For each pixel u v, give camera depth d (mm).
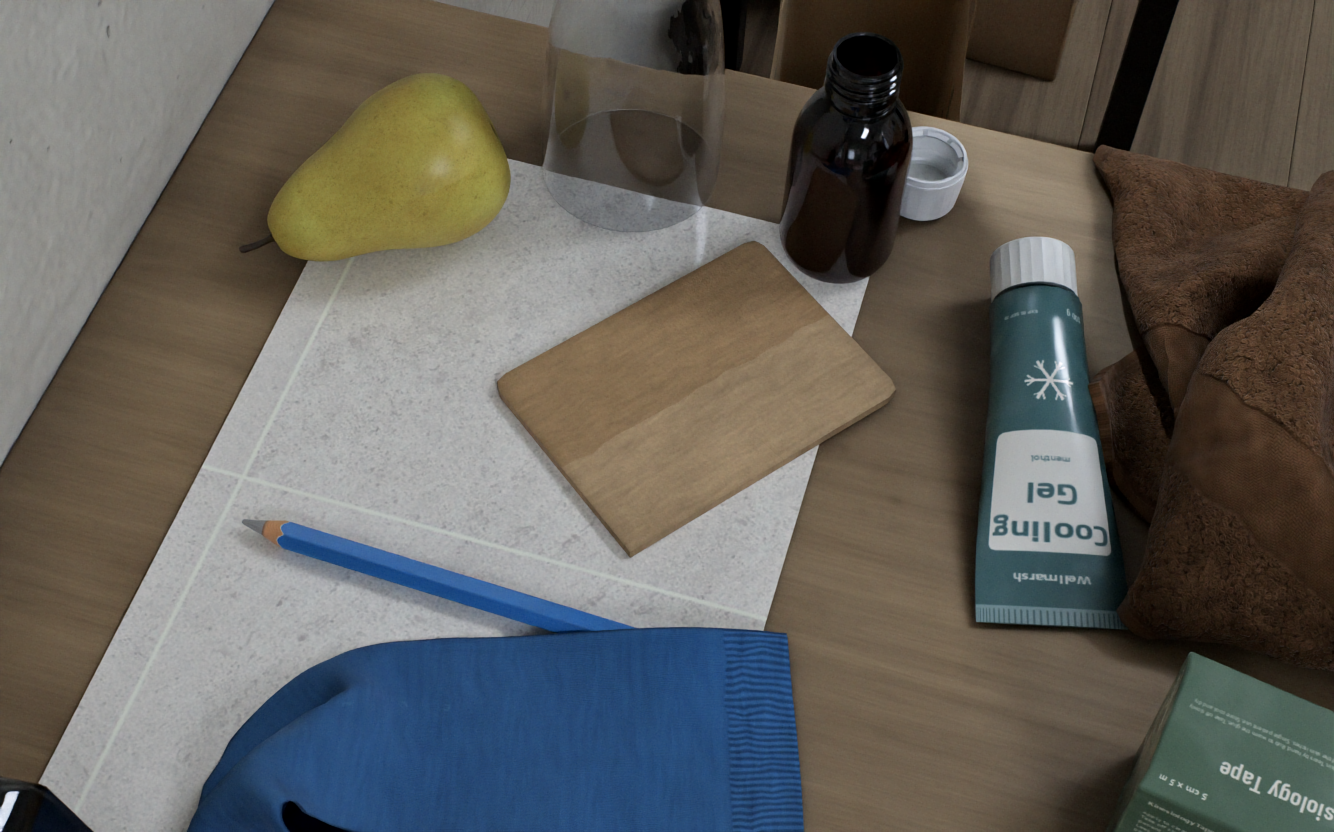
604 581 698
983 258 789
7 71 657
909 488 725
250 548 702
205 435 731
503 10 1234
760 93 838
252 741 655
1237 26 1931
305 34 851
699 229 792
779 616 693
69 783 648
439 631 684
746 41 1902
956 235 796
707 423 733
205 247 782
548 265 779
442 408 738
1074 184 813
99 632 683
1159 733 597
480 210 749
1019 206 806
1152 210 784
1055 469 708
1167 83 1884
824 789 656
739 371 747
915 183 779
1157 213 783
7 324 702
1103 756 665
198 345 754
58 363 749
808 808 652
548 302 769
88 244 748
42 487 716
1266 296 747
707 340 755
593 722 663
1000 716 673
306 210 748
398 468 723
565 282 775
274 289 771
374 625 685
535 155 815
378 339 756
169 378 745
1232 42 1918
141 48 751
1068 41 1913
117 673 672
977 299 777
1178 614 675
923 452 735
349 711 641
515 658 676
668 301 765
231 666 675
